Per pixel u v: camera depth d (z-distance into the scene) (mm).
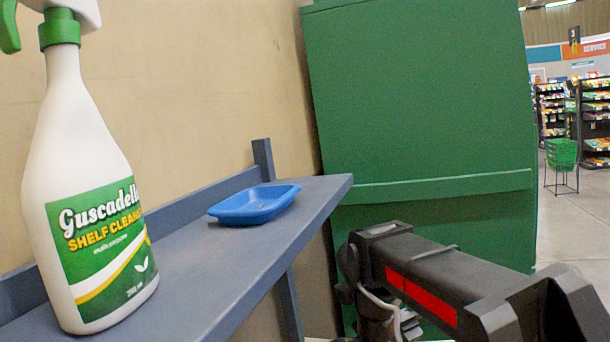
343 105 1003
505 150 858
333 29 969
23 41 263
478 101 863
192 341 185
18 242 247
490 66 832
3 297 210
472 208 920
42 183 174
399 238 340
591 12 11806
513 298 160
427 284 235
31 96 271
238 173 600
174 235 411
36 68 276
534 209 849
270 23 865
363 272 372
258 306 667
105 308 196
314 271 1006
